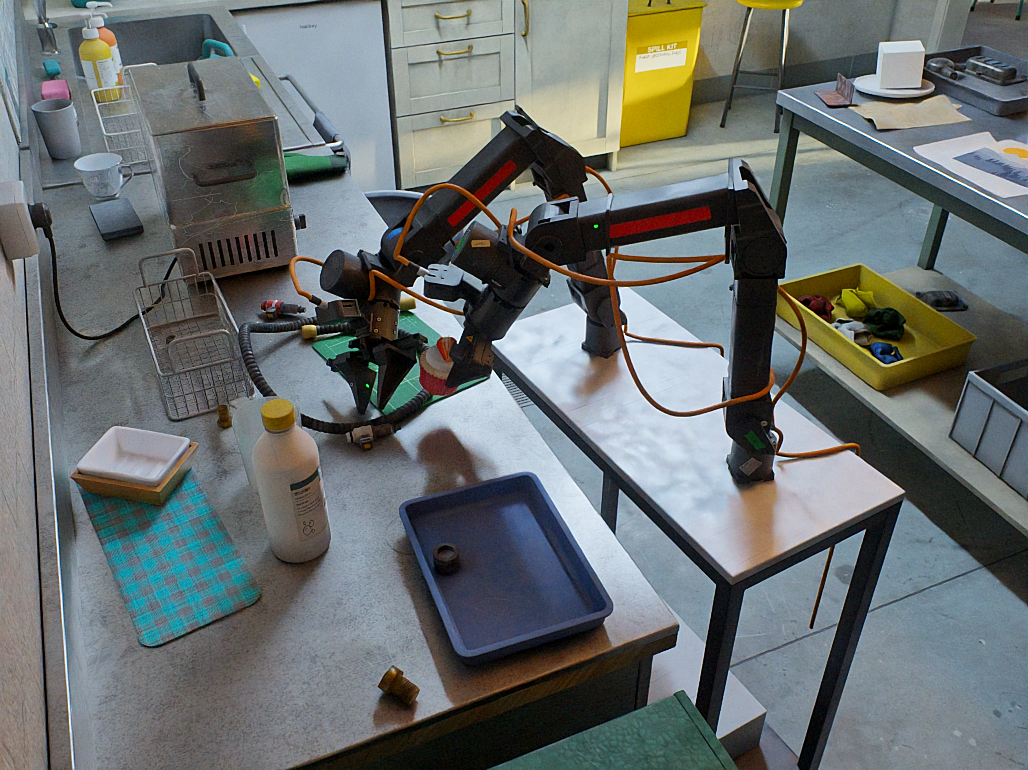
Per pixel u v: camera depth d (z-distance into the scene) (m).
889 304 2.858
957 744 1.939
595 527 1.171
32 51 2.736
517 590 1.083
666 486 1.345
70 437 1.314
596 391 1.528
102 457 1.220
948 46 4.979
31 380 1.269
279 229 1.639
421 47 3.585
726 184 1.112
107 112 2.347
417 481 1.239
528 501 1.203
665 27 4.223
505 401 1.380
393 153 3.852
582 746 0.928
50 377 1.314
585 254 1.160
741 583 1.226
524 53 3.766
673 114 4.498
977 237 3.746
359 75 3.564
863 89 2.459
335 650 1.020
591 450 1.443
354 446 1.297
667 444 1.420
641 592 1.086
